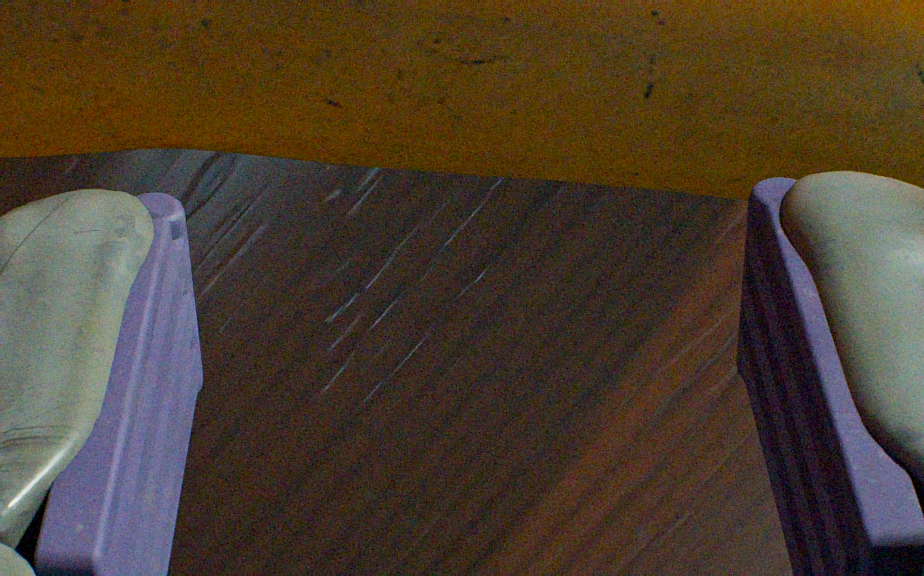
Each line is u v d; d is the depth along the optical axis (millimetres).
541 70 172
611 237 230
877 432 113
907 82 180
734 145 183
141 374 120
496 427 236
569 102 176
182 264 132
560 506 241
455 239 227
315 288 226
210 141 177
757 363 136
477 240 227
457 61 170
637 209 230
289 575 238
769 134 182
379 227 225
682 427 241
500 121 177
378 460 235
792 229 129
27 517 109
